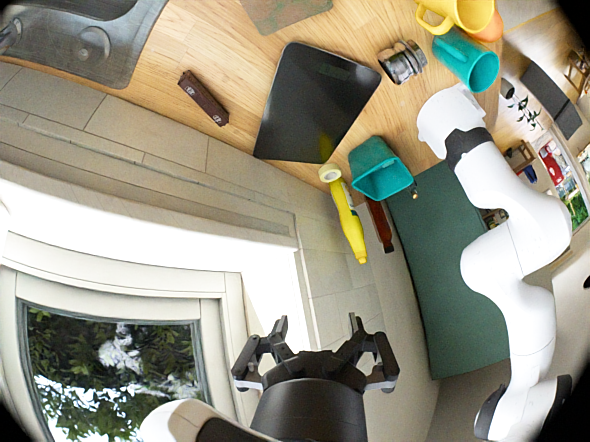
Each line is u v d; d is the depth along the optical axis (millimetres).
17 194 83
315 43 220
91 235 190
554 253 105
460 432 337
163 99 253
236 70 243
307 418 66
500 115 1370
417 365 679
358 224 469
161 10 136
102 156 188
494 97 281
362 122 368
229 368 347
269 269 419
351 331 177
